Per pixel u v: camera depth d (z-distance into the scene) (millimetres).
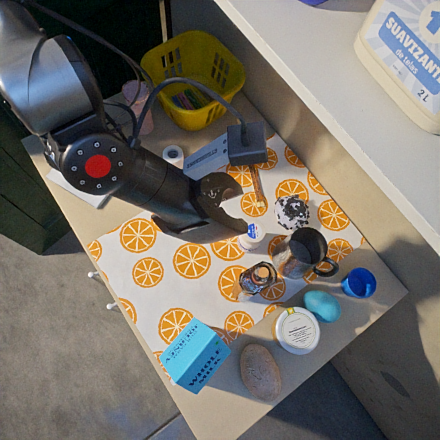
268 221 795
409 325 850
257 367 630
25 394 1395
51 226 1479
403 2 297
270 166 845
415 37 302
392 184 327
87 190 340
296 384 683
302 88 362
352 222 819
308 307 700
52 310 1512
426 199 324
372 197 710
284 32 381
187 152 840
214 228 455
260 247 772
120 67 1131
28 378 1415
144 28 1087
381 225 734
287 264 693
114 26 996
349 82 365
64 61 282
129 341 1495
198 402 658
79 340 1480
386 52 334
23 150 1076
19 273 1553
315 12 396
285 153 861
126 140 346
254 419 656
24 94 273
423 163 338
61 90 285
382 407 1303
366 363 1206
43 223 1448
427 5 280
